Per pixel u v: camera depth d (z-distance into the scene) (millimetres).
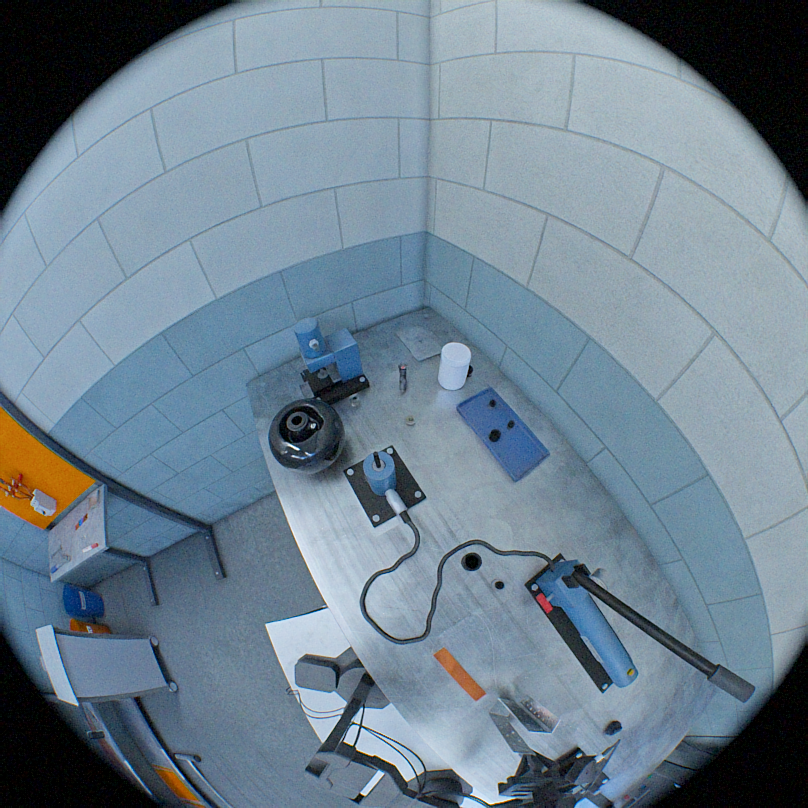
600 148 214
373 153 483
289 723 752
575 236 385
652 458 441
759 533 174
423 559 540
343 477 642
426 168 579
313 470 579
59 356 302
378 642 441
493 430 680
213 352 698
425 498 611
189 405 766
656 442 420
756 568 163
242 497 1364
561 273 467
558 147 275
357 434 706
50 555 366
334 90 282
